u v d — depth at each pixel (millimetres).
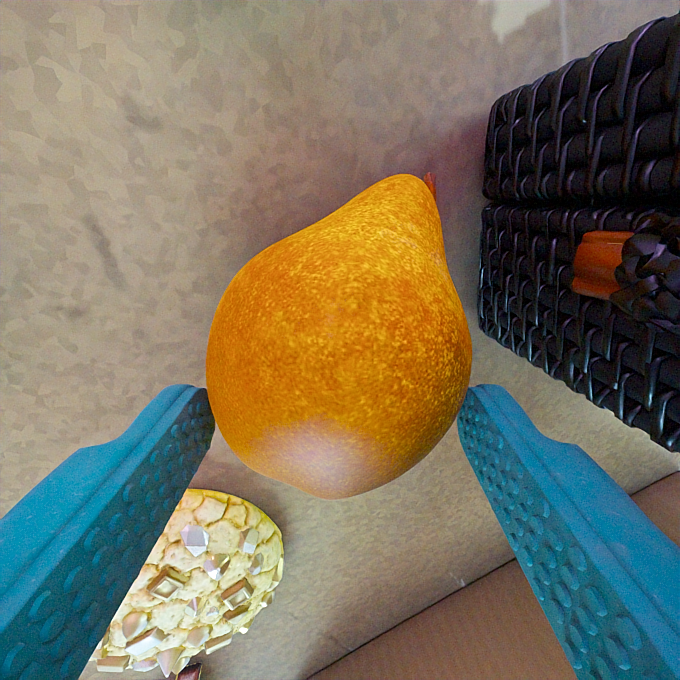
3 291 101
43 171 92
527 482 60
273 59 94
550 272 89
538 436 68
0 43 81
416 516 189
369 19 95
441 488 185
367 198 87
